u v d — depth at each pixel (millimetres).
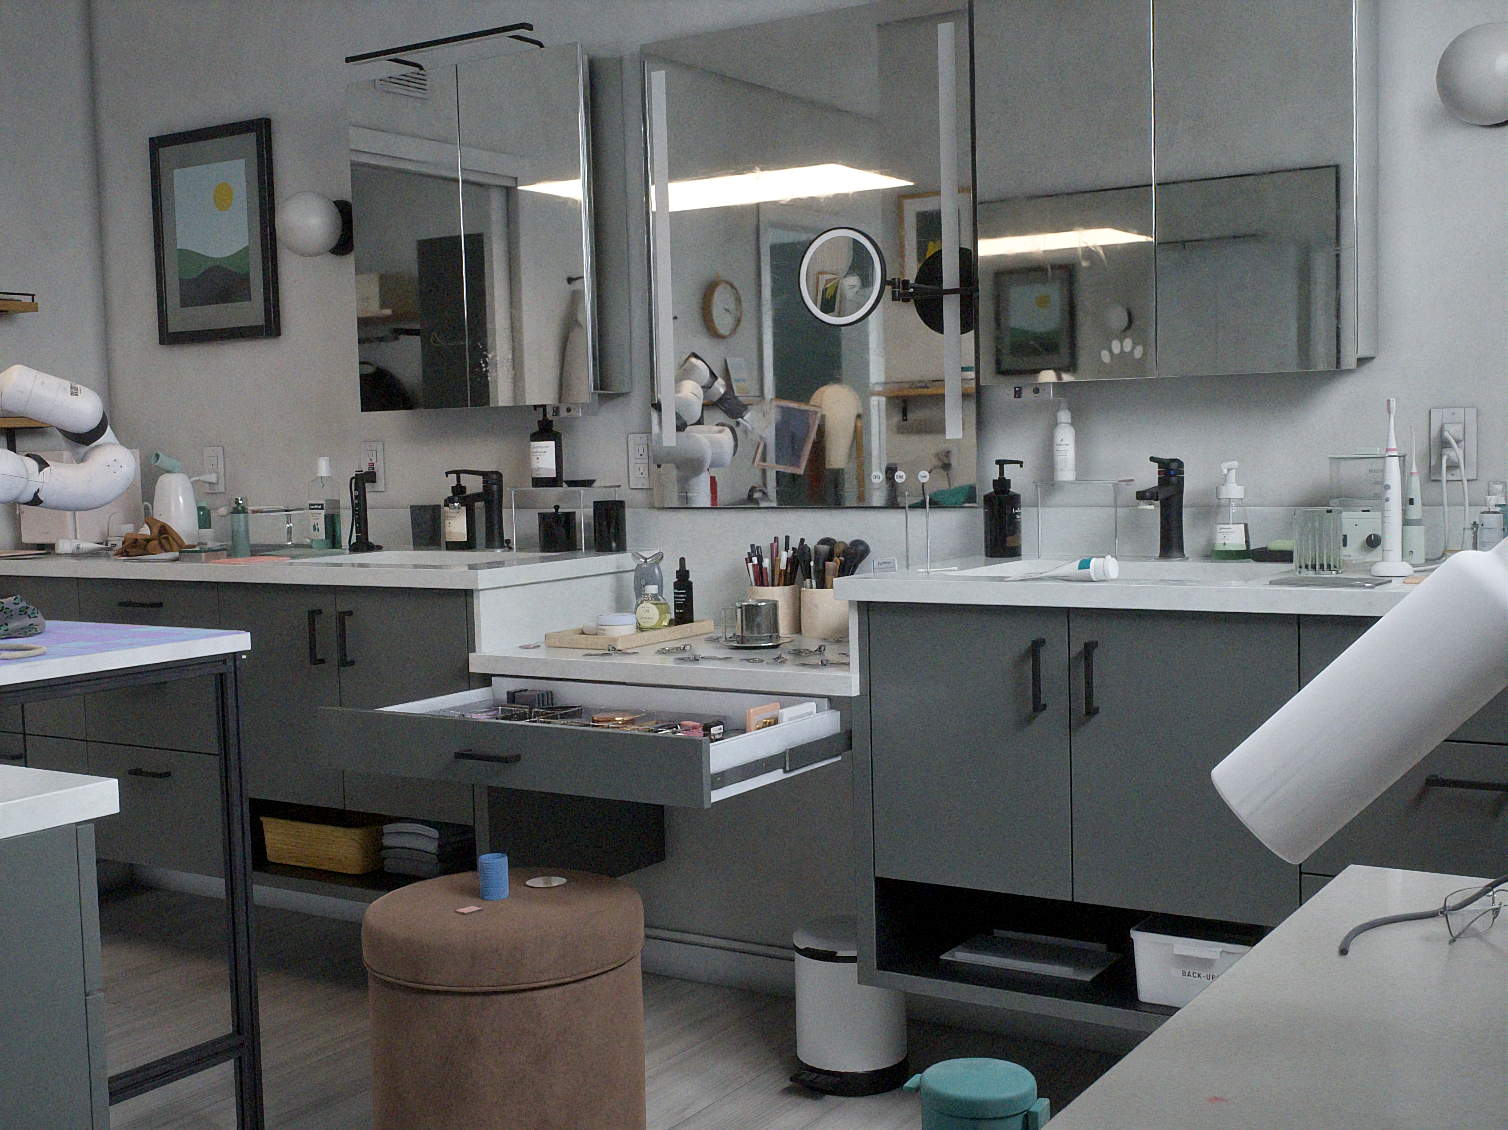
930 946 2952
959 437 3263
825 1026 3040
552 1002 2530
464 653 3264
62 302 4497
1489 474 2798
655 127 3580
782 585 3410
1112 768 2590
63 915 1476
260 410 4312
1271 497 2989
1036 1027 3287
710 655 3101
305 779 3520
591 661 3078
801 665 2924
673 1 3570
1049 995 2678
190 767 3707
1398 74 2828
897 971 2819
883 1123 2915
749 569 3424
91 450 3176
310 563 3536
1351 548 2767
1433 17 2793
